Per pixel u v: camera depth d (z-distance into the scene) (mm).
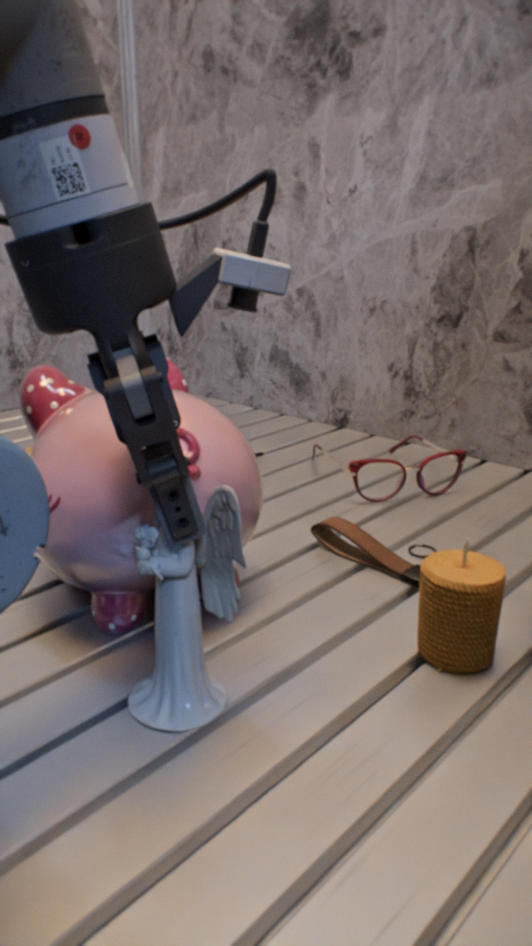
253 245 371
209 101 1049
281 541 664
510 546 656
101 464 467
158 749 403
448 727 421
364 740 410
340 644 521
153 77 1113
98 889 319
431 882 323
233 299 385
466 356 875
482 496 785
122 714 431
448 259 861
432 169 847
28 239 329
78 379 1200
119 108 1146
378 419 984
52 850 338
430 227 866
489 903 313
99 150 328
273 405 1109
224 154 1054
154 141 1145
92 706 438
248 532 532
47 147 317
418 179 862
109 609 506
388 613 543
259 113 995
